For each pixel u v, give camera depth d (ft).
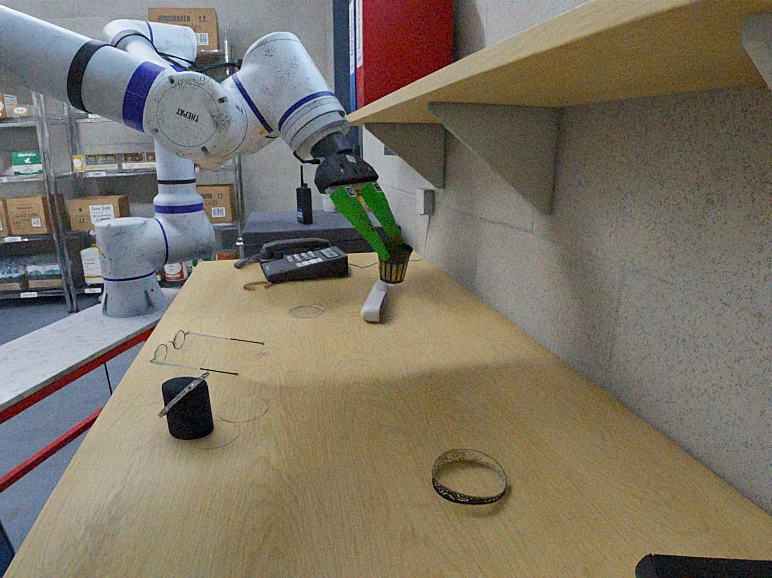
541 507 1.339
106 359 3.868
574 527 1.257
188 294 3.385
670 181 1.591
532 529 1.257
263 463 1.543
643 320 1.777
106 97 1.707
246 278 3.808
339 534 1.249
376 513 1.327
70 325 4.326
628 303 1.855
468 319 2.881
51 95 1.732
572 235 2.201
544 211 2.334
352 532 1.256
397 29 3.122
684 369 1.586
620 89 1.488
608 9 0.755
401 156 3.719
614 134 1.853
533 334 2.627
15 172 9.309
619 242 1.883
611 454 1.572
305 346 2.487
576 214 2.157
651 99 1.636
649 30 0.750
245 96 2.134
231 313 2.988
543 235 2.454
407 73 3.227
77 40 1.668
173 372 2.180
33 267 10.064
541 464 1.533
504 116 2.146
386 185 5.939
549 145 2.238
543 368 2.226
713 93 1.375
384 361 2.312
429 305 3.142
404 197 5.133
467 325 2.783
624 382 1.904
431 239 4.314
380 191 2.368
